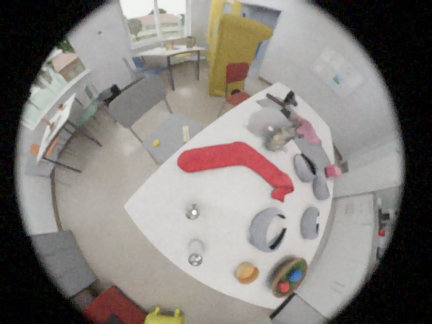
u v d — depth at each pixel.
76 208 0.666
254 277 0.178
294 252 0.224
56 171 0.712
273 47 1.126
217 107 1.422
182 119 0.708
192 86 1.610
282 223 0.265
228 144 0.331
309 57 0.770
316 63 0.753
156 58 1.464
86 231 0.607
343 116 0.981
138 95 0.400
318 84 1.068
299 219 0.271
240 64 0.583
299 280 0.144
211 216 0.263
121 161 1.011
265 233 0.196
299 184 0.319
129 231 0.765
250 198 0.288
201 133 0.347
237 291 0.174
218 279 0.193
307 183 0.325
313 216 0.225
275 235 0.250
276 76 1.739
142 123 1.222
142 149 1.090
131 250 0.689
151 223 0.237
